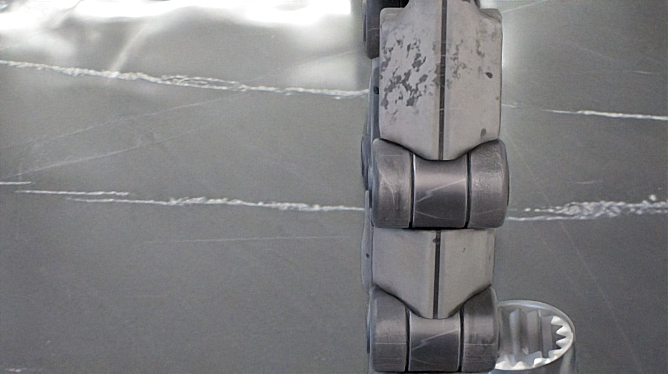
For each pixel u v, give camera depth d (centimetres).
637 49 89.7
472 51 24.6
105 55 95.6
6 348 73.5
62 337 73.8
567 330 63.2
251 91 90.4
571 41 91.2
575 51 90.3
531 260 74.9
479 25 24.5
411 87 24.8
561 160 81.4
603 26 92.3
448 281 26.0
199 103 89.9
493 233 26.4
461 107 24.8
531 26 93.1
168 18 98.7
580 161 81.2
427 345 26.4
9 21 100.6
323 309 73.5
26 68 95.3
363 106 87.8
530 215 77.8
